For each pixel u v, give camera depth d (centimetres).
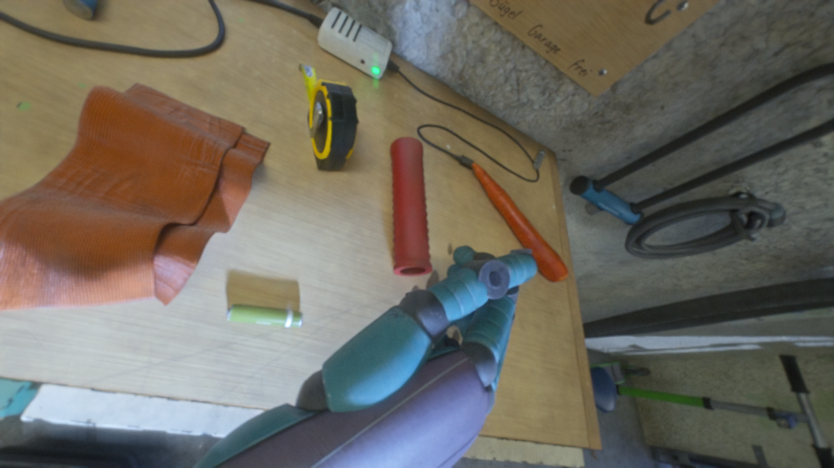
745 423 130.6
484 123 41.4
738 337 115.2
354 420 8.9
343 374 9.6
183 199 19.4
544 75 38.1
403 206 24.9
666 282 83.3
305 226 22.9
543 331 30.6
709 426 139.9
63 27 20.4
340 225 24.4
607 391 89.9
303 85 28.5
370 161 28.7
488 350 11.5
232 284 19.0
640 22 30.2
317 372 10.3
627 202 57.0
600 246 71.9
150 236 15.3
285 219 22.4
